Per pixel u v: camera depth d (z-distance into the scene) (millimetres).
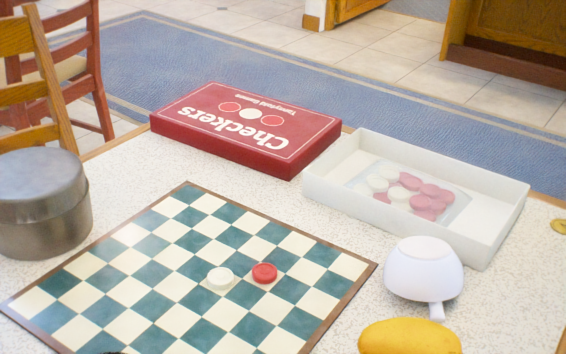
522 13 3294
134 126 2619
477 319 685
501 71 3254
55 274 721
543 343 657
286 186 912
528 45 3347
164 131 1027
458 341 587
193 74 3140
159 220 820
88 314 666
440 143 2569
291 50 3491
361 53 3483
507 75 3243
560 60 3283
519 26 3335
